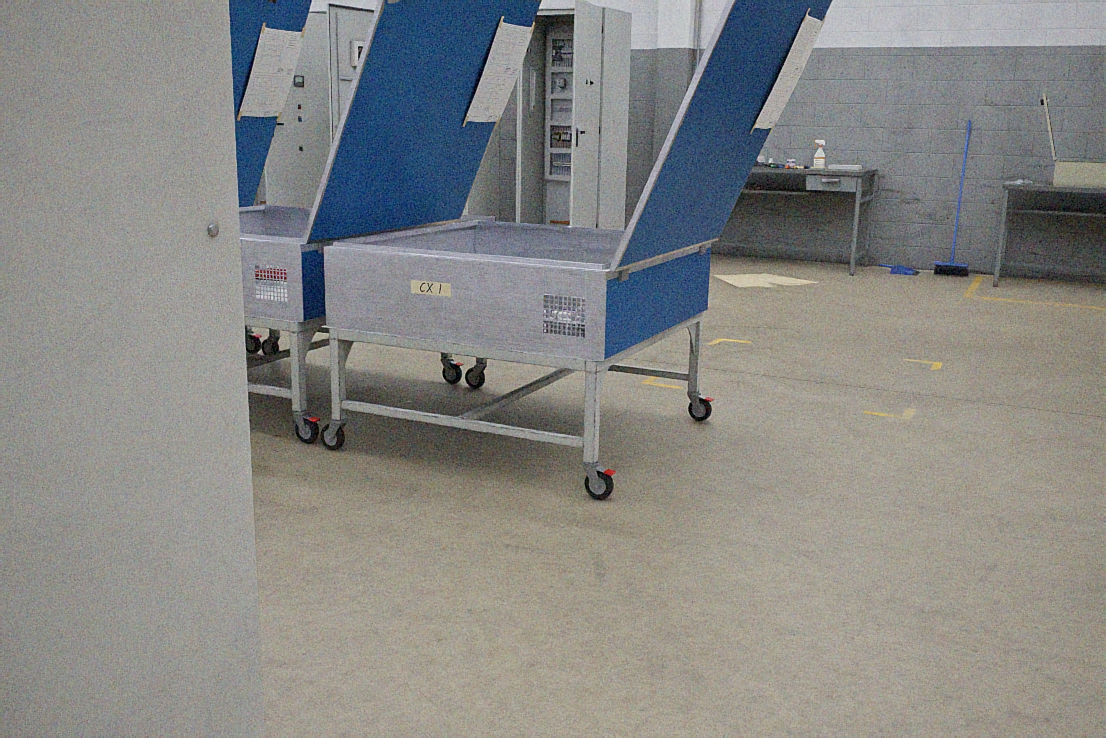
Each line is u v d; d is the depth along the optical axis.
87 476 0.951
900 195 9.166
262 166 5.207
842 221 9.424
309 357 5.424
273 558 2.974
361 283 3.730
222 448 1.105
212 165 1.045
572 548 3.087
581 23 7.959
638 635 2.575
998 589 2.872
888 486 3.672
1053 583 2.917
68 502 0.936
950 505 3.501
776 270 8.966
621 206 9.361
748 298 7.516
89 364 0.939
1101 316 7.093
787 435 4.246
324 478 3.634
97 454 0.959
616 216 9.284
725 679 2.380
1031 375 5.361
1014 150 8.707
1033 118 8.599
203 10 1.010
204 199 1.040
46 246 0.885
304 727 2.160
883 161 9.170
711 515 3.368
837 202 9.409
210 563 1.109
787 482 3.692
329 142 9.793
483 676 2.371
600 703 2.272
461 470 3.746
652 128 10.016
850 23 9.062
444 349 3.622
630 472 3.762
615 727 2.183
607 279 3.326
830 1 3.855
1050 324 6.765
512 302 3.480
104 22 0.910
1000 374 5.369
